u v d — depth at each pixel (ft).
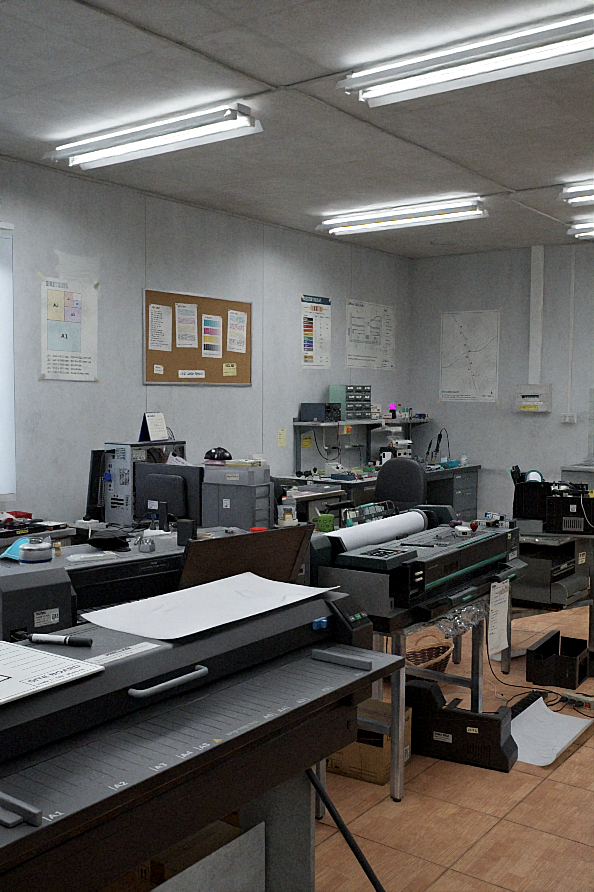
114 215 18.252
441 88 11.393
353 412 24.249
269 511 13.710
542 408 25.504
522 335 26.049
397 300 27.513
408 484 20.388
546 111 13.411
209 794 5.947
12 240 15.995
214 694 5.915
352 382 25.667
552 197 19.276
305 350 23.735
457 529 12.233
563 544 16.017
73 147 14.492
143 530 14.600
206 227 20.471
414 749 11.787
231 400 21.428
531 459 26.063
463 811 10.196
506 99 12.873
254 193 19.039
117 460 15.328
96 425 18.101
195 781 5.829
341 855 9.212
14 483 16.251
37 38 10.747
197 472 14.053
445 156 15.983
